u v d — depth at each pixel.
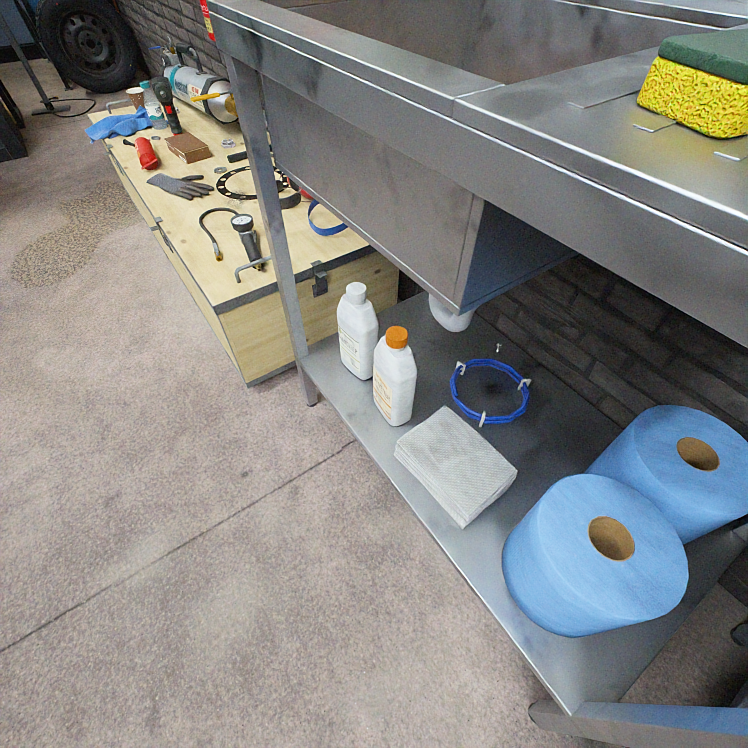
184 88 1.523
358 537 0.932
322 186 0.540
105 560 0.902
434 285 0.427
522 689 0.754
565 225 0.229
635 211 0.195
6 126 2.152
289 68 0.403
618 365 0.831
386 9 0.581
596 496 0.561
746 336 0.180
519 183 0.242
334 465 1.049
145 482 1.021
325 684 0.760
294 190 1.241
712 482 0.574
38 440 1.100
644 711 0.432
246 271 0.978
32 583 0.873
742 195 0.172
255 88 0.559
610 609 0.474
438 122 0.273
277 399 1.186
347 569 0.889
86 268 1.601
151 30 2.598
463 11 0.649
